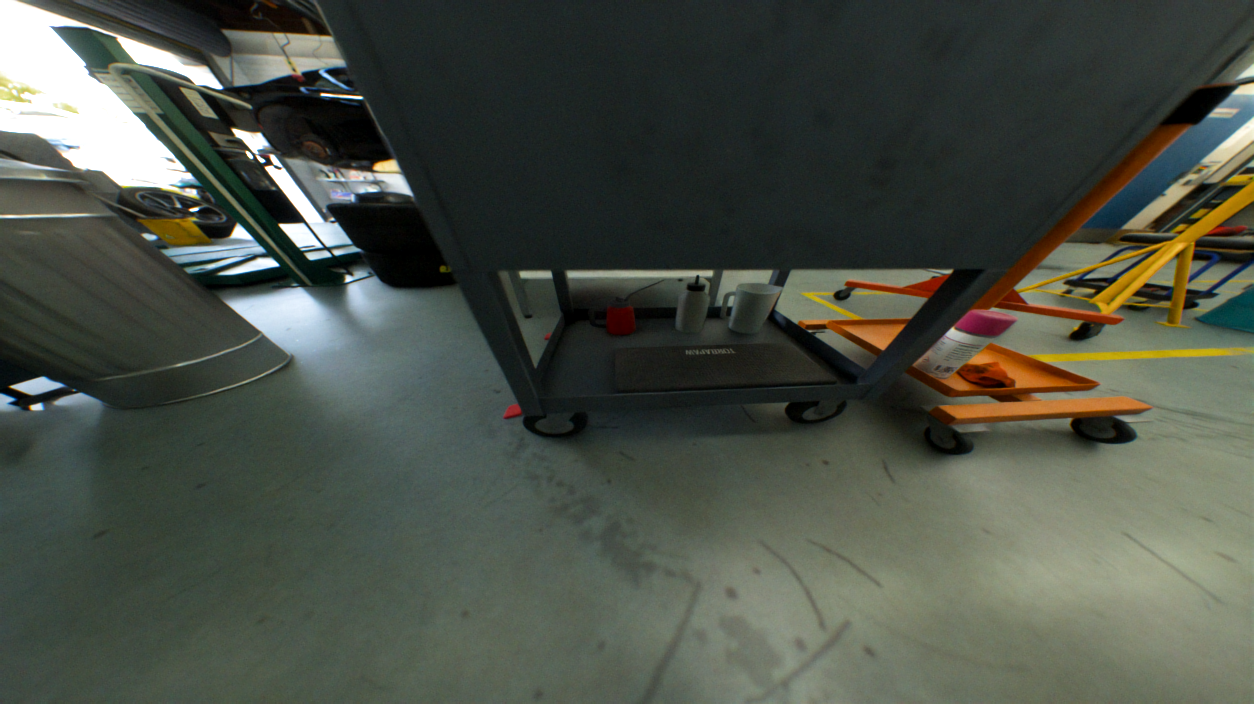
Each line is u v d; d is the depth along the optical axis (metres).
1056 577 0.367
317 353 0.873
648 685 0.279
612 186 0.231
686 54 0.182
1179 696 0.278
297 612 0.325
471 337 0.992
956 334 0.553
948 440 0.529
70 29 0.899
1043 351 0.958
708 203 0.247
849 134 0.220
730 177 0.234
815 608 0.335
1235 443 0.586
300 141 3.184
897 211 0.266
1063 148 0.239
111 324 0.547
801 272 2.064
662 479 0.489
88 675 0.280
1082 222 0.481
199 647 0.298
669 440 0.571
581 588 0.349
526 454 0.534
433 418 0.619
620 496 0.460
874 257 0.299
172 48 3.907
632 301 1.387
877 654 0.301
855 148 0.227
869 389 0.484
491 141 0.205
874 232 0.279
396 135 0.198
